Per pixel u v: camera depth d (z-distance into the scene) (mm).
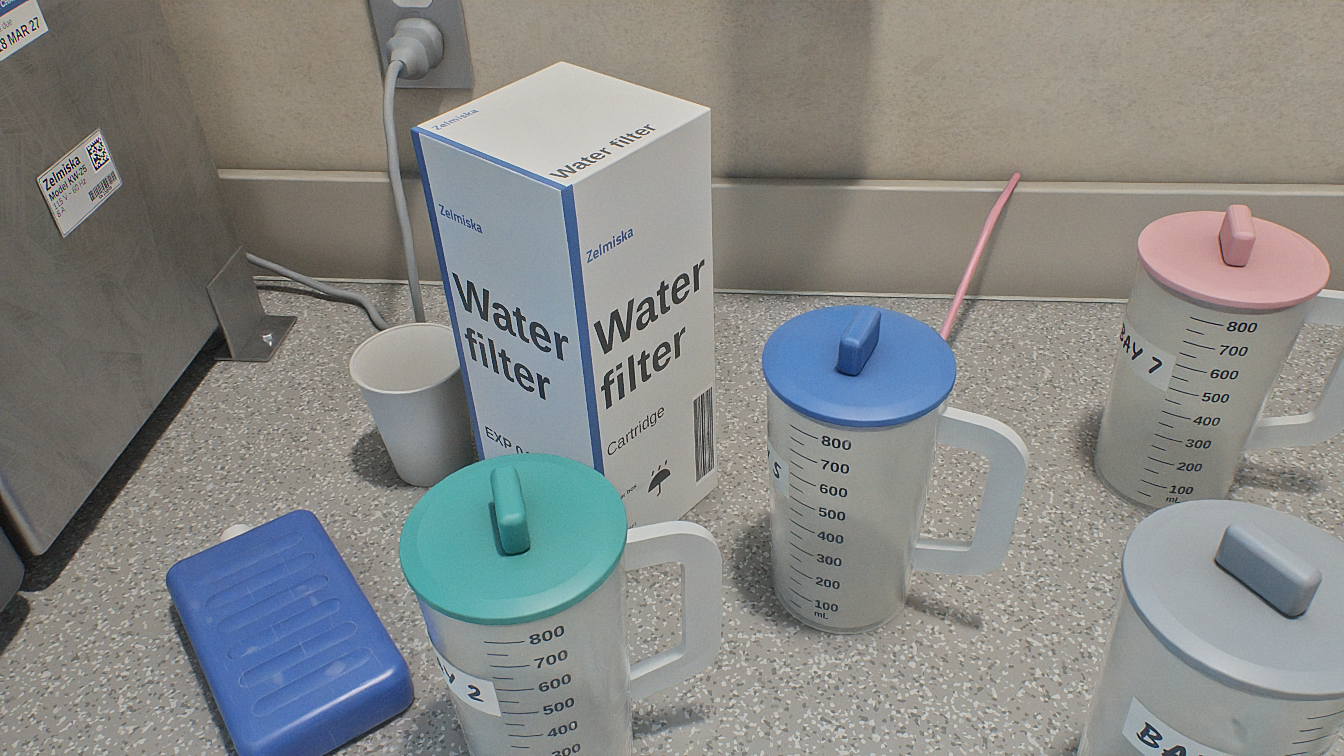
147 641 640
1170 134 800
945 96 800
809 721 579
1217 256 607
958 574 600
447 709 594
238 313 858
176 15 827
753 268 891
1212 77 771
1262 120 786
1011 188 815
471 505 474
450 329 720
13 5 611
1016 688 590
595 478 485
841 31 778
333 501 727
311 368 846
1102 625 621
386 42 816
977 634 620
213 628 602
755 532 689
